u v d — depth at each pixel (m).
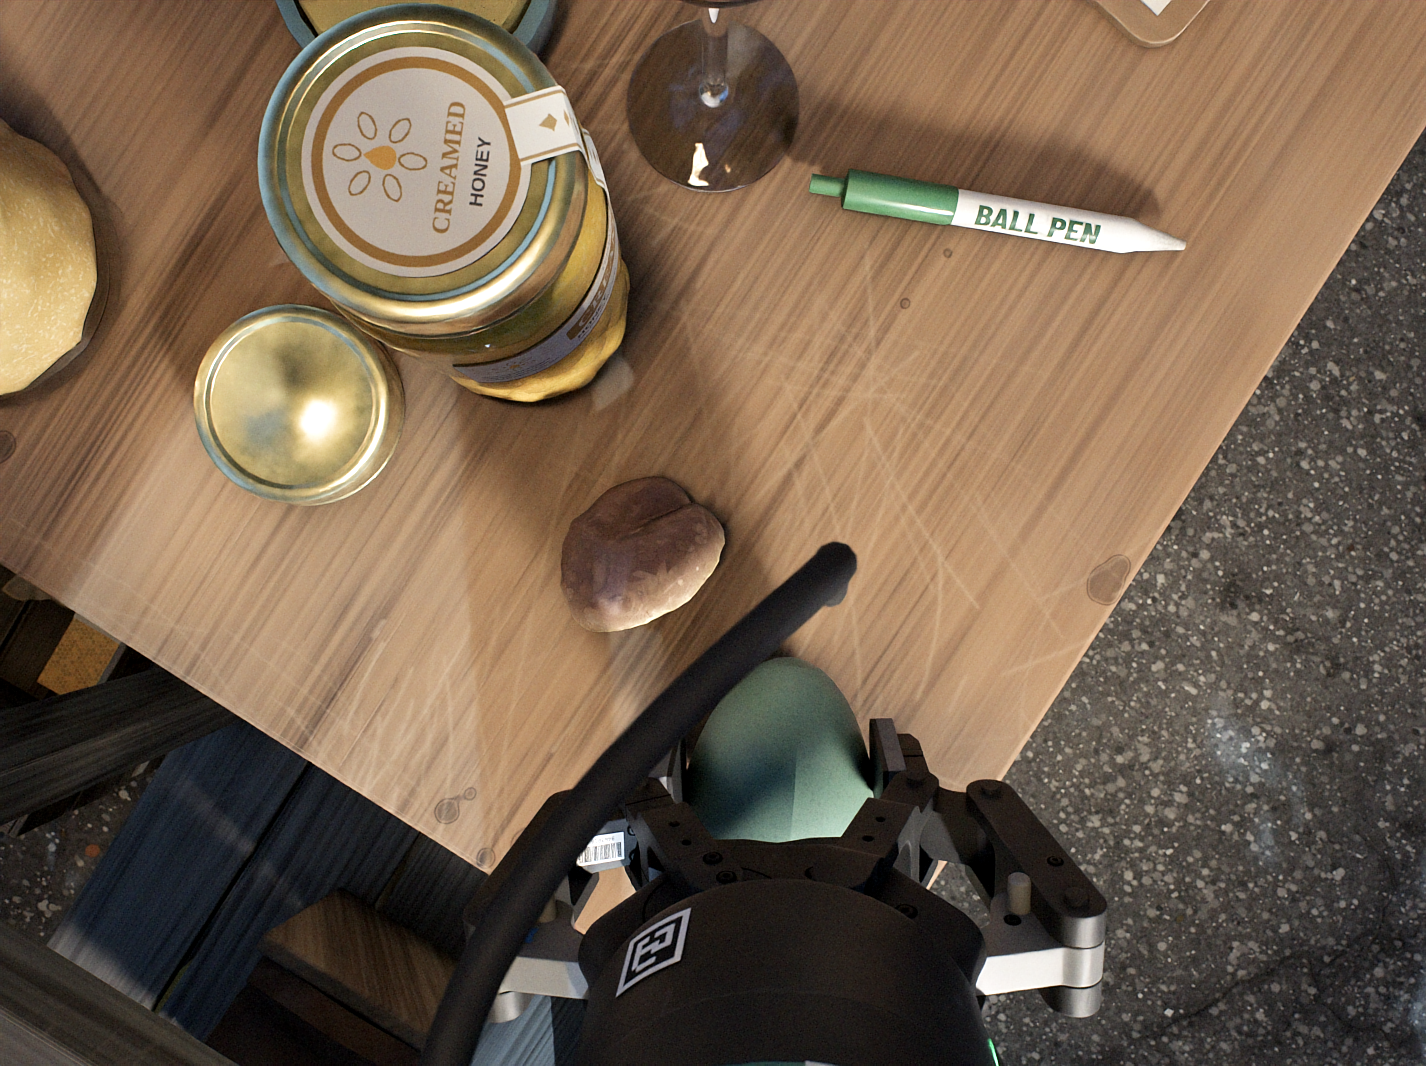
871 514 0.329
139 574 0.326
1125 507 0.331
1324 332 1.141
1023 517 0.330
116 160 0.322
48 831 1.135
